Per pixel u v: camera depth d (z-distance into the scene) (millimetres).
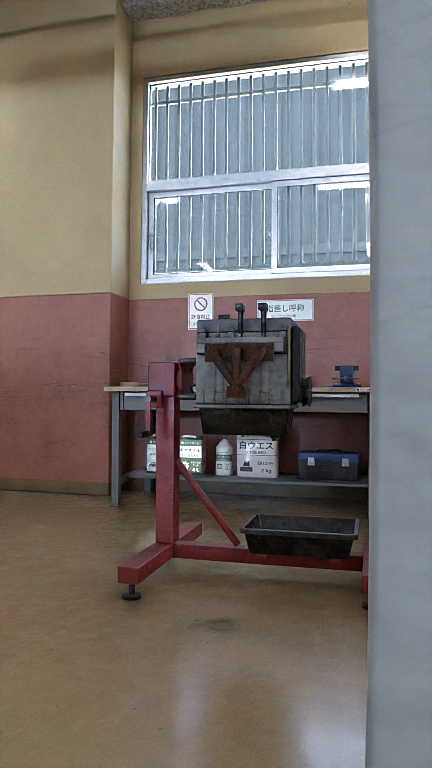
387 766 79
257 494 4527
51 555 2758
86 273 4530
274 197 4558
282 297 4506
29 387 4634
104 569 2545
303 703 1423
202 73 4707
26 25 4706
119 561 2673
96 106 4536
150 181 4799
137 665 1625
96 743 1245
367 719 81
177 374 2515
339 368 3627
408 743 78
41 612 2020
